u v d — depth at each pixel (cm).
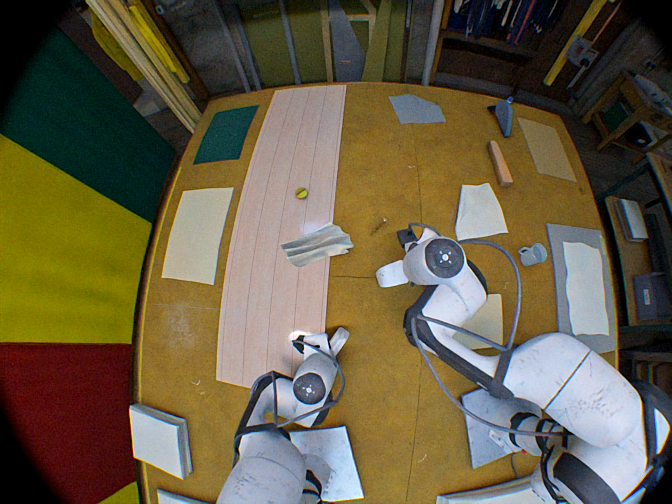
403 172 95.5
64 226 93.6
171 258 91.6
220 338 81.1
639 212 132.5
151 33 73.0
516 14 113.9
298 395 44.2
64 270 94.7
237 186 98.8
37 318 73.7
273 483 22.0
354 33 166.2
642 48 96.0
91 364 108.4
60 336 87.5
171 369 78.4
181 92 122.7
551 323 74.8
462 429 67.5
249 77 224.0
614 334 68.3
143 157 159.3
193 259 90.7
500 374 27.4
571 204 87.9
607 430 14.1
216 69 205.1
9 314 57.7
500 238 85.6
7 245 57.5
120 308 144.4
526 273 81.1
